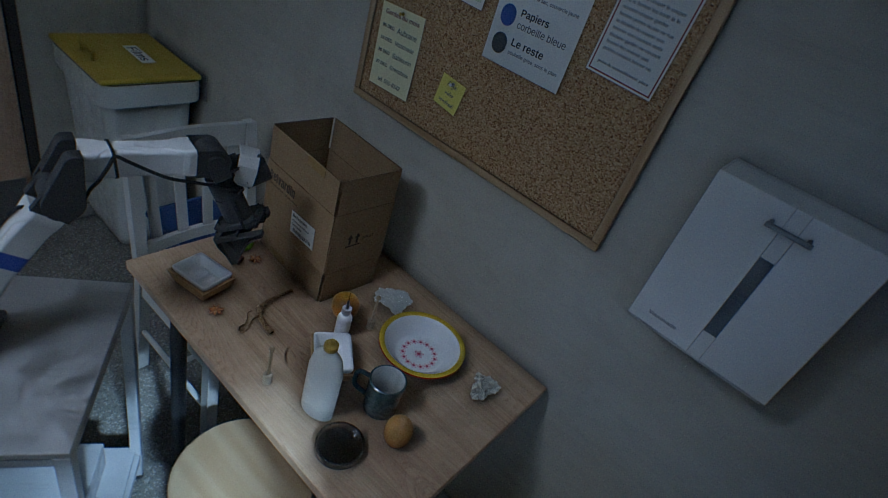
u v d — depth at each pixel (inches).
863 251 30.56
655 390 47.08
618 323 47.52
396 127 57.95
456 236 56.91
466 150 52.25
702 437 45.51
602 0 40.11
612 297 47.16
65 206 35.16
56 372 39.49
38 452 34.81
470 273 57.14
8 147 82.30
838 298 32.00
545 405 55.71
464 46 49.00
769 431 41.77
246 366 46.43
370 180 49.52
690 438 46.25
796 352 34.32
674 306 38.63
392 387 47.29
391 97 56.57
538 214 48.82
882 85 31.74
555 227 48.83
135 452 61.18
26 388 37.92
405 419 43.13
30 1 74.13
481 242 54.94
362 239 54.01
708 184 39.47
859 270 30.94
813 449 40.07
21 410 36.61
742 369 36.82
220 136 65.59
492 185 52.00
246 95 74.46
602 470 53.37
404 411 47.35
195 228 69.04
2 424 35.55
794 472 41.44
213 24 74.65
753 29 35.01
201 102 82.82
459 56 49.66
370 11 54.70
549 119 45.66
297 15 62.98
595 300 48.34
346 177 58.50
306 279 55.37
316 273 53.74
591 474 54.42
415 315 55.04
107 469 58.72
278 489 50.41
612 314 47.65
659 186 41.79
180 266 51.46
